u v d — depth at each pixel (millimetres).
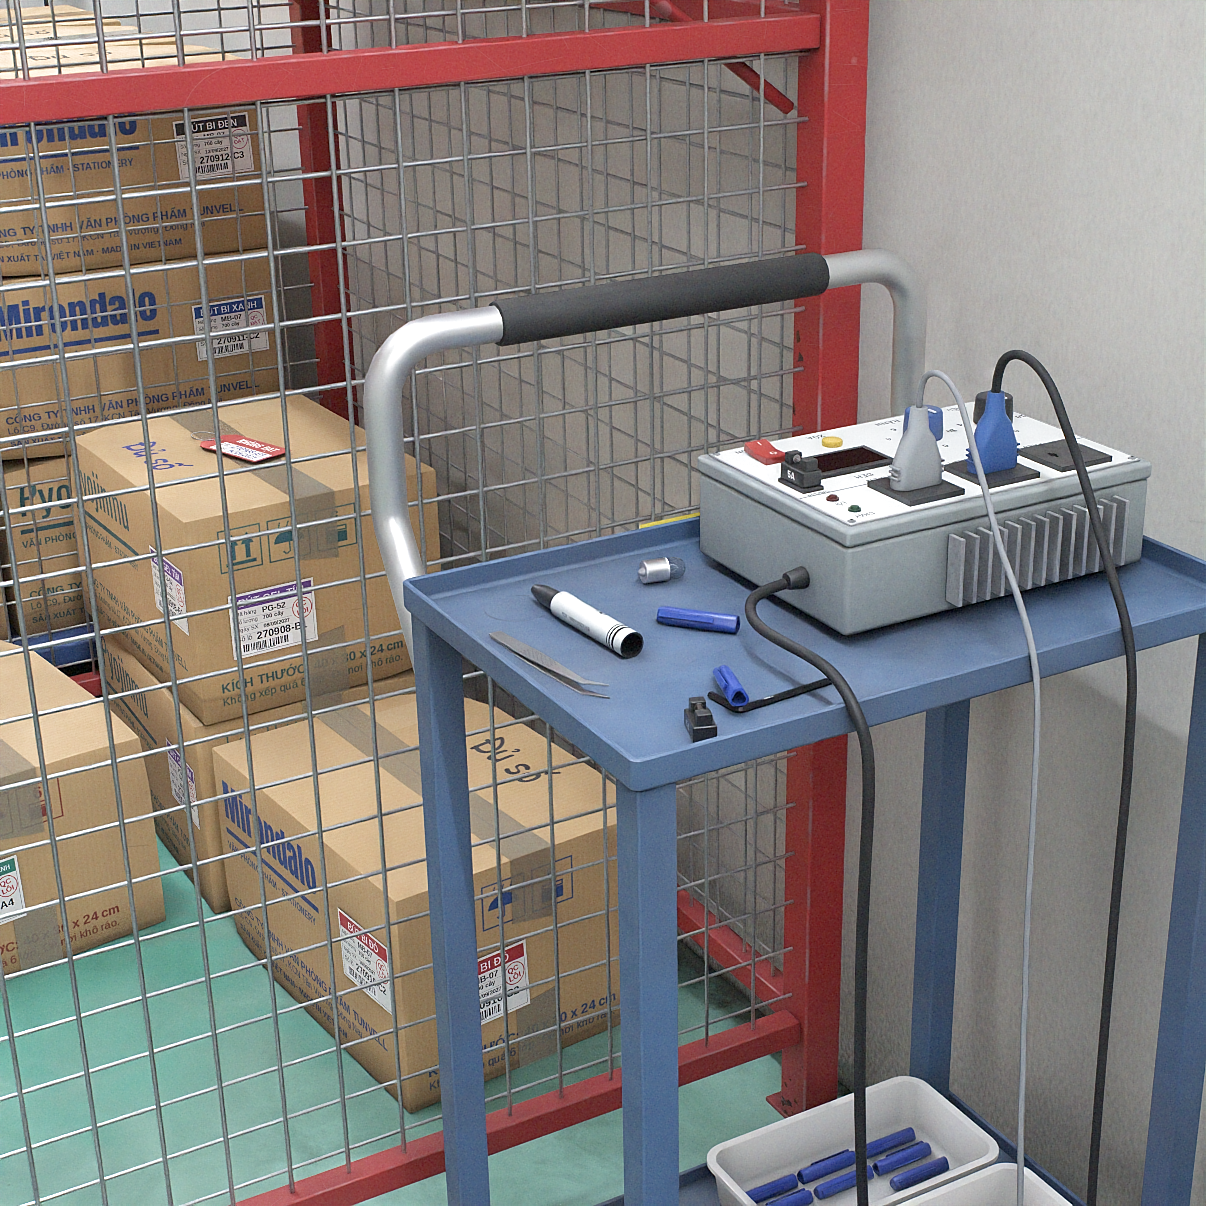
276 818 2034
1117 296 1400
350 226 2642
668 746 1095
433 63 1363
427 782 1332
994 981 1700
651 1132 1143
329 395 2615
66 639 1386
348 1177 1652
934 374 1197
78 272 2545
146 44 2793
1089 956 1579
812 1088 1873
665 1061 1130
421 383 2539
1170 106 1320
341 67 1332
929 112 1540
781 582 1225
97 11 1254
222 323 2658
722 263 1848
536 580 1326
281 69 1313
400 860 1909
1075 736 1539
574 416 2179
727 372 1880
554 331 1328
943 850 1579
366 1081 1982
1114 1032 1571
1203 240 1318
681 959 2175
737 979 2113
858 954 1151
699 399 1936
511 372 2297
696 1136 1892
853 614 1206
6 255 2496
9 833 2111
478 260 2314
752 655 1206
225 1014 2095
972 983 1730
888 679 1170
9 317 2520
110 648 2469
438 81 1369
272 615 2186
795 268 1408
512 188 2062
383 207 2375
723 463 1303
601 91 1981
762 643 1222
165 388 2651
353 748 2137
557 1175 1843
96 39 1263
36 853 2140
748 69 1530
